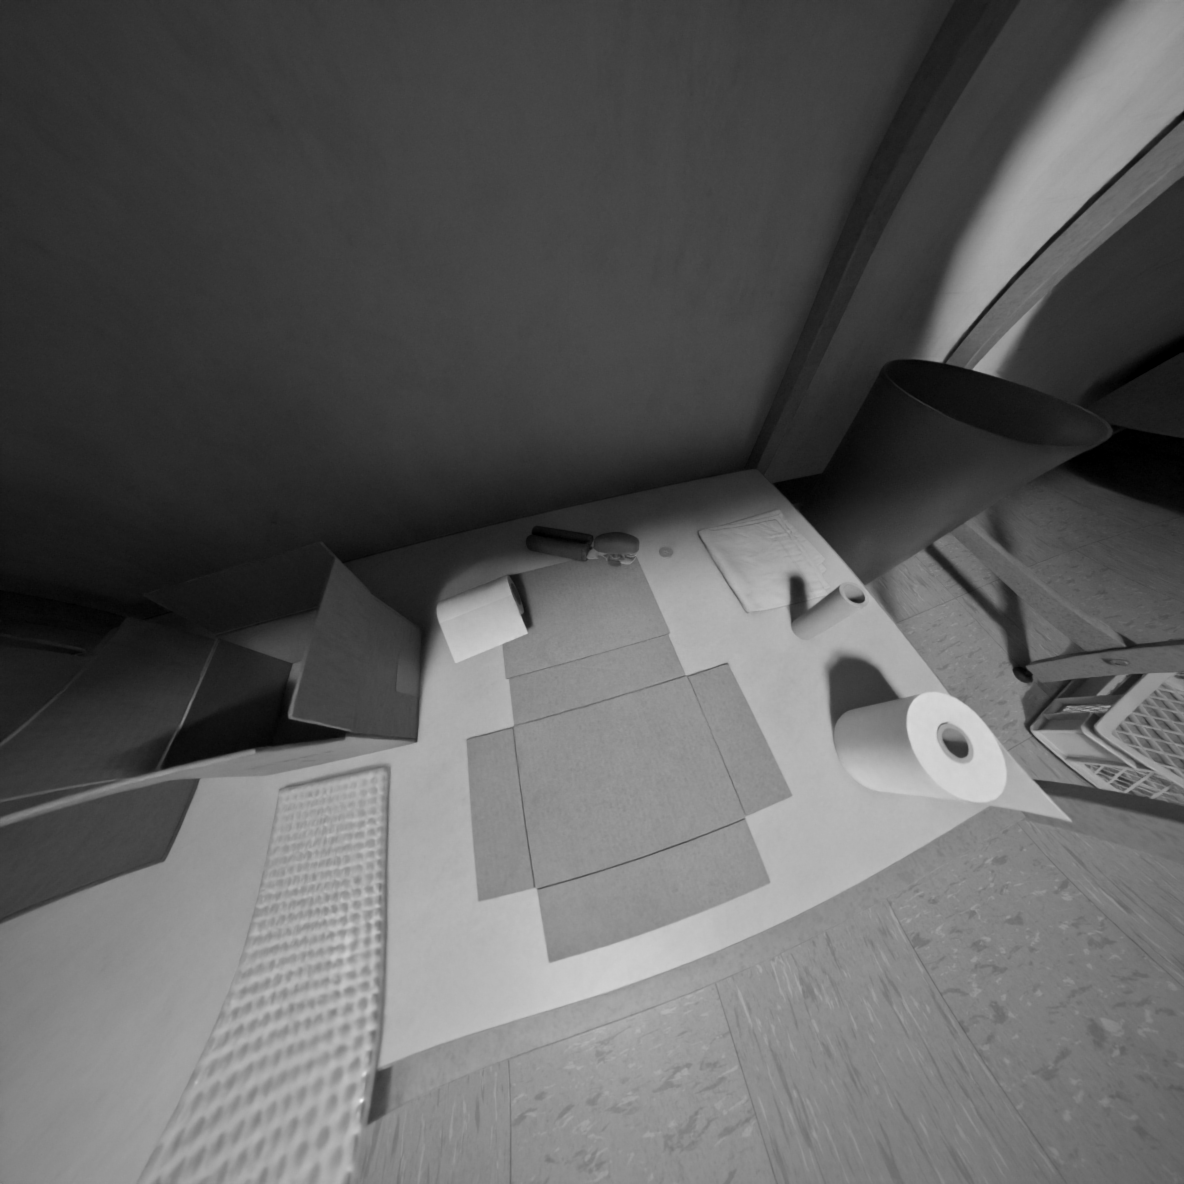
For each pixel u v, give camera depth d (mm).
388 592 449
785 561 431
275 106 170
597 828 271
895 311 405
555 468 522
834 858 242
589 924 229
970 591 619
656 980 216
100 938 230
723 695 335
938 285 380
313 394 321
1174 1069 281
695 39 187
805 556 436
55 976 222
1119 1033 288
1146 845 199
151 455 305
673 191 254
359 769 309
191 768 152
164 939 226
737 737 309
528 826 274
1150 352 647
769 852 251
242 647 317
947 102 210
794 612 392
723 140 229
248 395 296
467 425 415
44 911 244
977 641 550
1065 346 548
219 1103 182
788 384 439
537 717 334
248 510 409
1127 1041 286
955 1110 264
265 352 271
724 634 381
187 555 431
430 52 168
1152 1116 269
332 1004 201
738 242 302
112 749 199
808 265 333
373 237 230
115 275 204
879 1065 275
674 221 276
